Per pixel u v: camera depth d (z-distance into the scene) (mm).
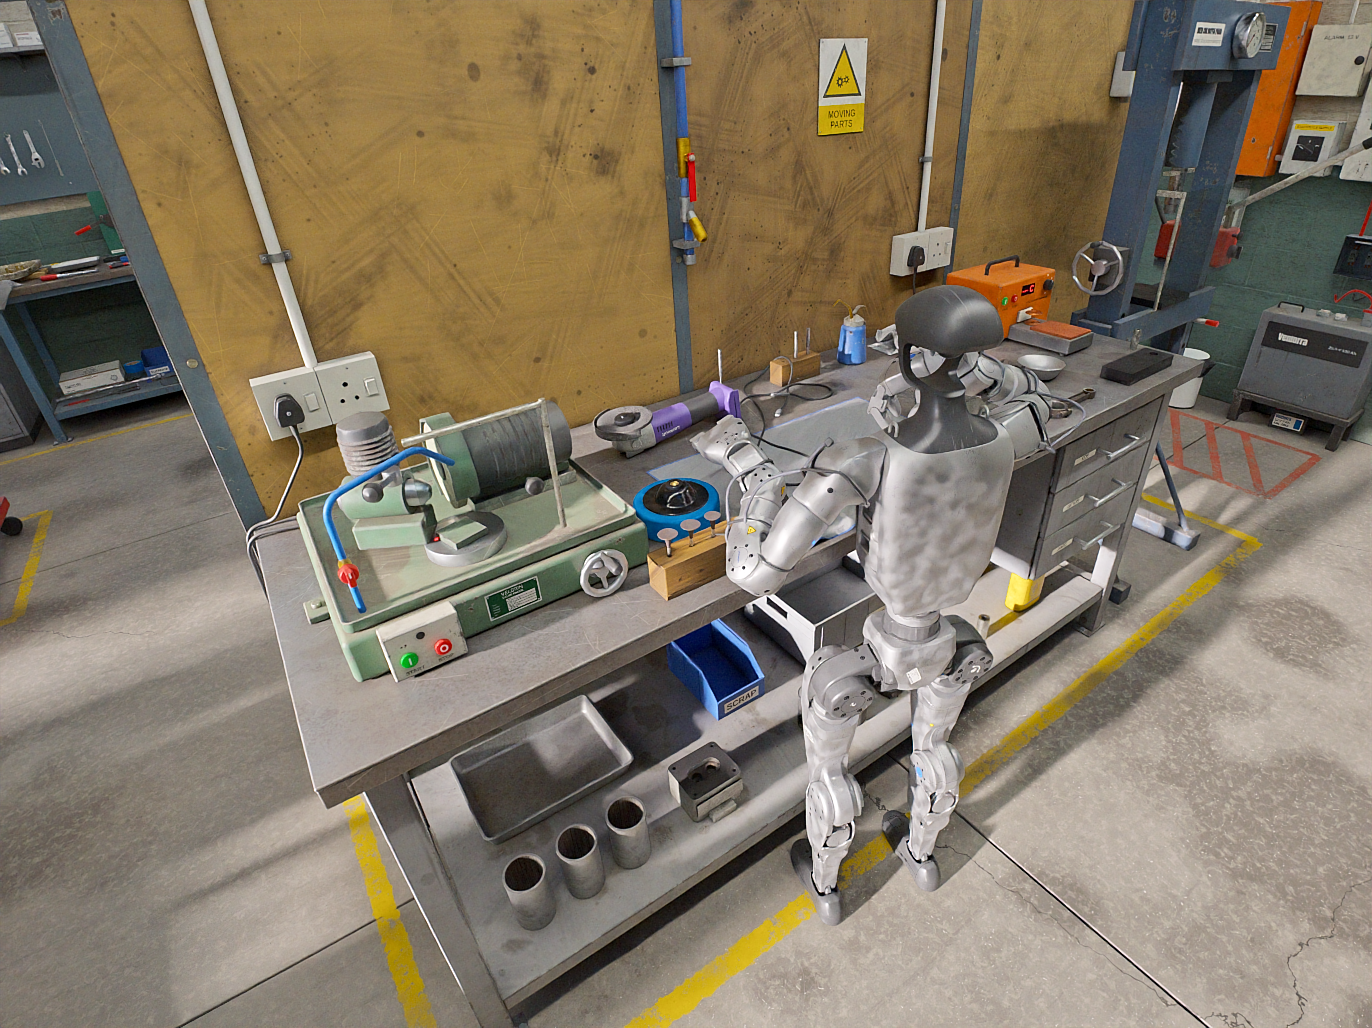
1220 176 2086
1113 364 1687
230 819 1782
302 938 1512
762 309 1777
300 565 1179
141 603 2611
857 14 1581
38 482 3574
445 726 860
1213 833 1606
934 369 1115
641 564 1132
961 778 1385
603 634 992
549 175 1345
